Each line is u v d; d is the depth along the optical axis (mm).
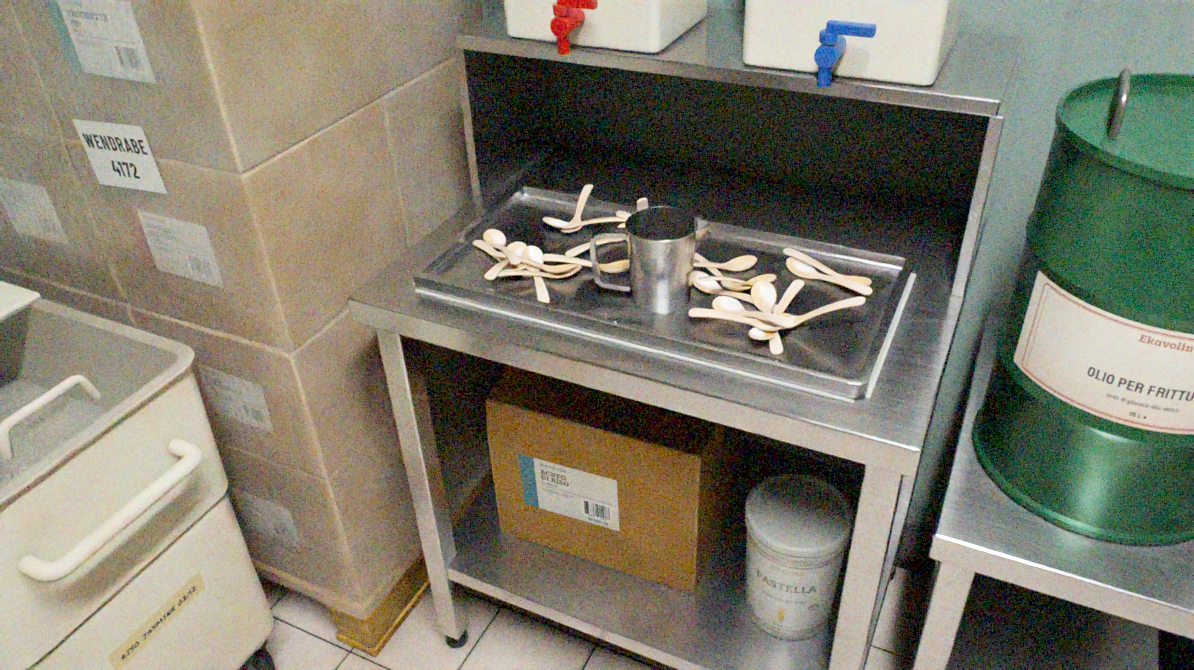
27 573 1035
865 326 1091
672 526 1378
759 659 1345
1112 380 921
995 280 1387
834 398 992
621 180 1464
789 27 1070
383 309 1180
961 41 1171
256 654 1539
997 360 1085
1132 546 1014
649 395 1049
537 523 1515
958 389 1517
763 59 1105
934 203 1366
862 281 1162
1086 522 1020
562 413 1362
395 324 1185
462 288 1166
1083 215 884
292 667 1616
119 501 1153
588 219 1341
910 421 959
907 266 1168
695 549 1385
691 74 1146
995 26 1201
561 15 1139
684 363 1056
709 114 1452
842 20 1039
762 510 1311
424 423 1347
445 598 1554
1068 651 1361
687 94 1451
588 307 1146
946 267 1210
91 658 1180
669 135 1504
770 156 1444
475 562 1516
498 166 1445
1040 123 1240
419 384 1311
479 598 1729
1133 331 885
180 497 1246
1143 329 878
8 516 1016
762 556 1295
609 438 1330
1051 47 1185
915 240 1272
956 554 1037
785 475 1364
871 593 1095
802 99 1371
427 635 1662
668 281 1098
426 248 1302
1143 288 860
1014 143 1269
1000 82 1046
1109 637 1378
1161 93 981
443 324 1144
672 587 1456
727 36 1223
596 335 1102
